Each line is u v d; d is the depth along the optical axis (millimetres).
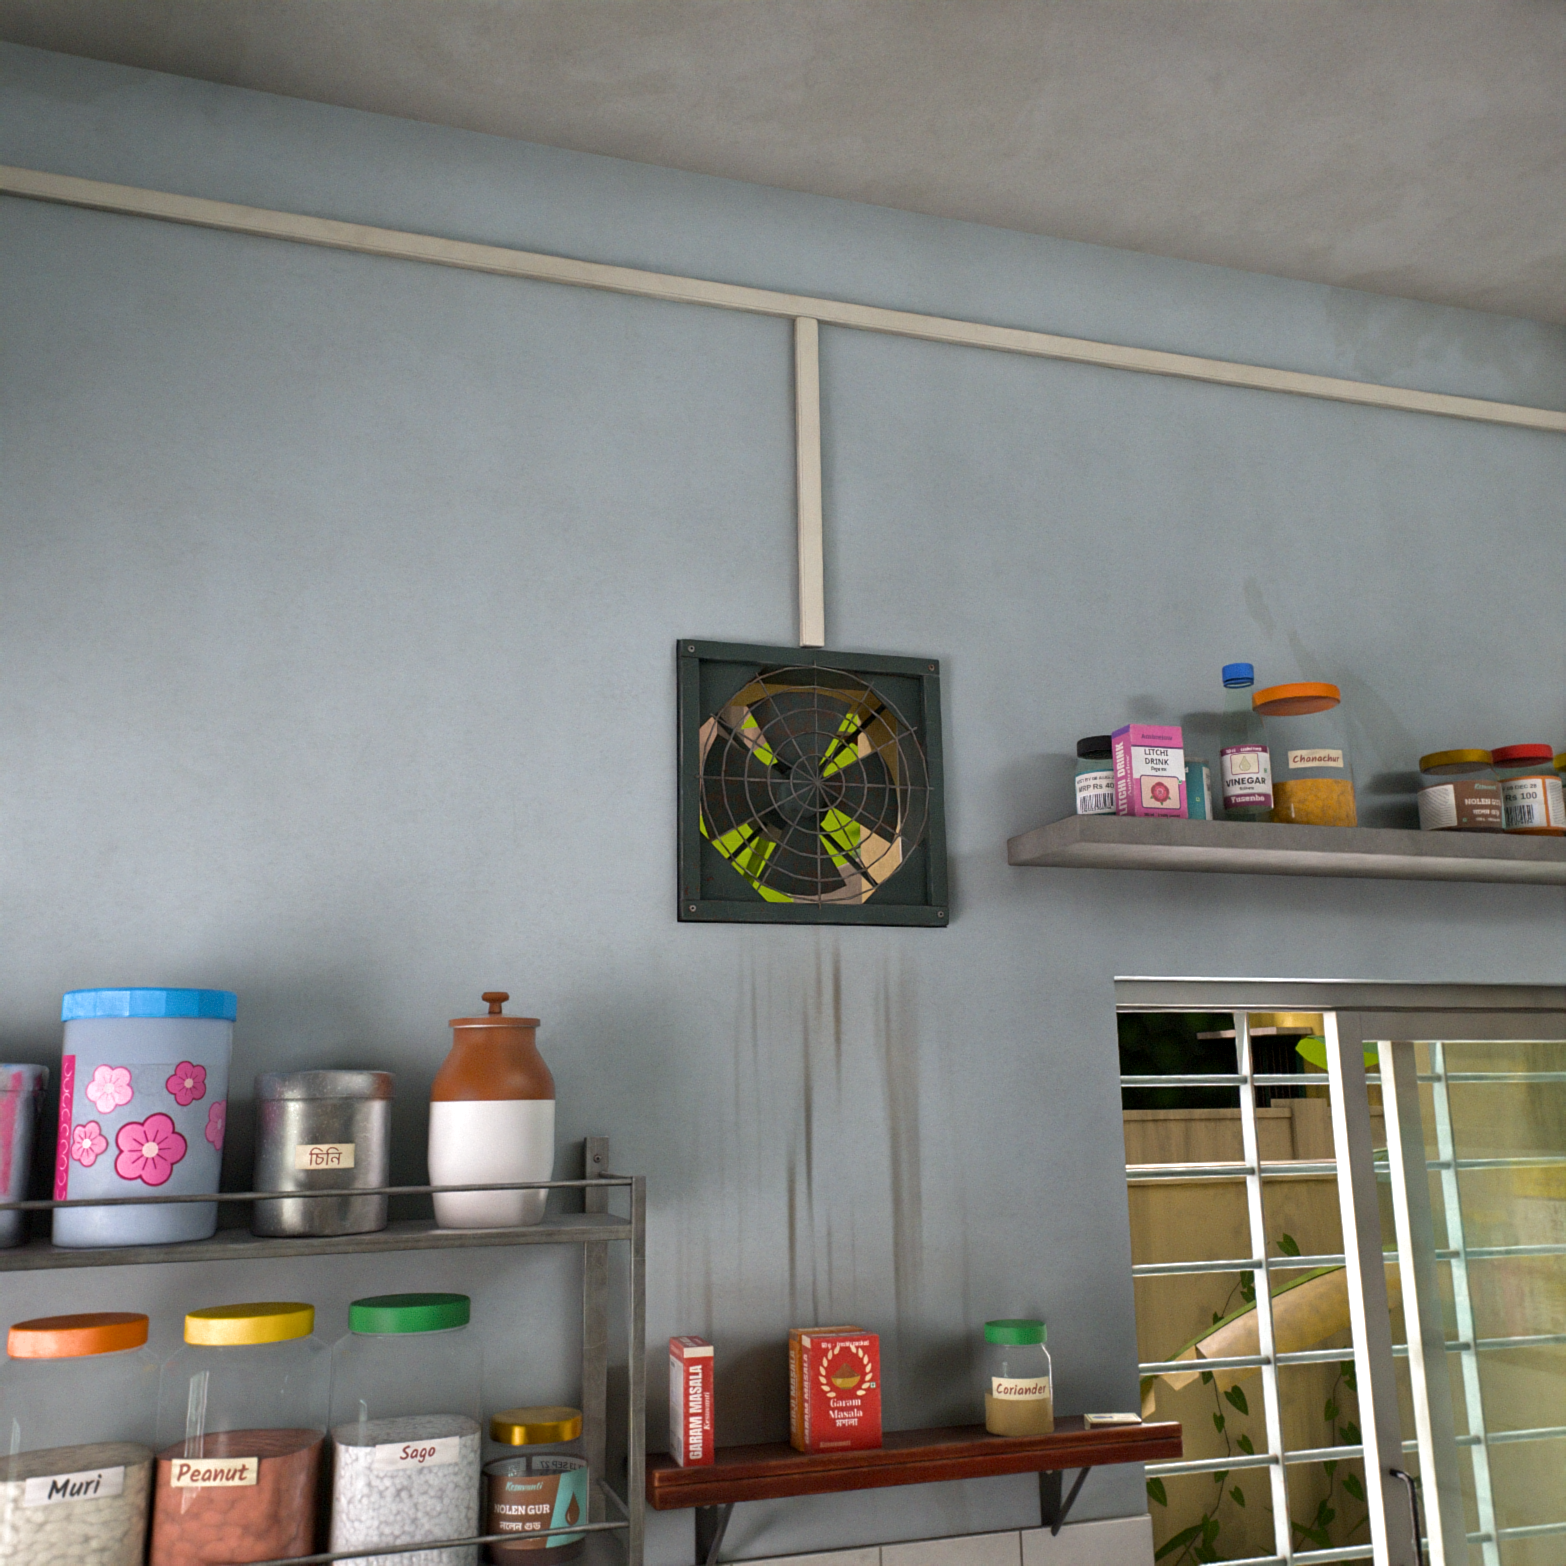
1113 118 1636
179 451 1474
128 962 1371
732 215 1720
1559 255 1925
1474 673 1931
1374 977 1793
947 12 1473
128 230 1500
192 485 1471
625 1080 1490
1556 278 1979
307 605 1483
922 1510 1500
